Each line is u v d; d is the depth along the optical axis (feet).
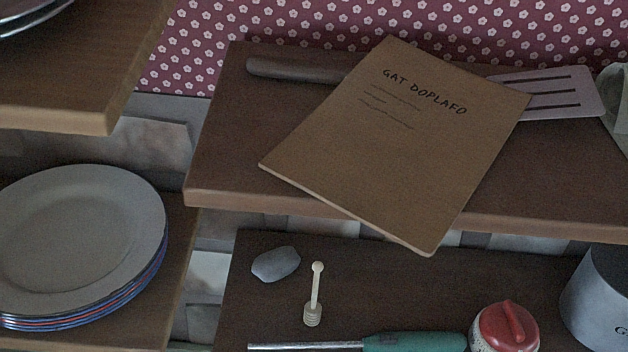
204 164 1.452
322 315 2.259
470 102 1.665
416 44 1.928
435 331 2.153
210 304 3.032
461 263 2.502
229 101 1.650
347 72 1.715
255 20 1.896
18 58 1.329
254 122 1.589
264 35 1.933
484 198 1.439
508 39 1.898
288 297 2.308
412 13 1.851
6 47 1.358
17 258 2.009
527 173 1.521
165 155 2.286
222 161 1.465
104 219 2.160
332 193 1.389
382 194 1.402
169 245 2.205
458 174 1.475
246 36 1.939
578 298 2.205
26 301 1.834
